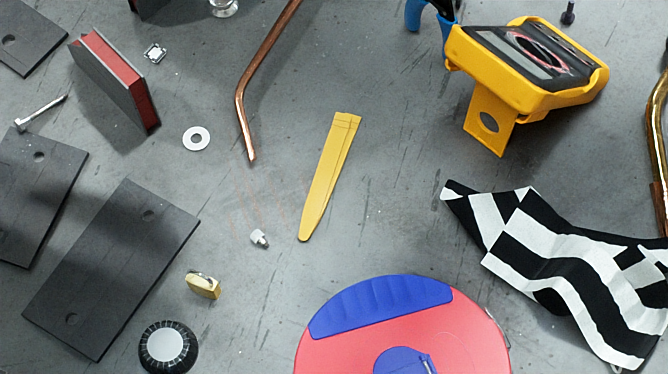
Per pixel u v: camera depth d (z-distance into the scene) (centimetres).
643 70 103.7
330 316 91.2
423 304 91.3
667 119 101.5
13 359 94.8
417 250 97.3
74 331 95.0
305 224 98.1
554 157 100.4
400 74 104.6
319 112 103.3
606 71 99.5
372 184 100.1
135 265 97.2
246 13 108.1
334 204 99.4
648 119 97.1
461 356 89.5
